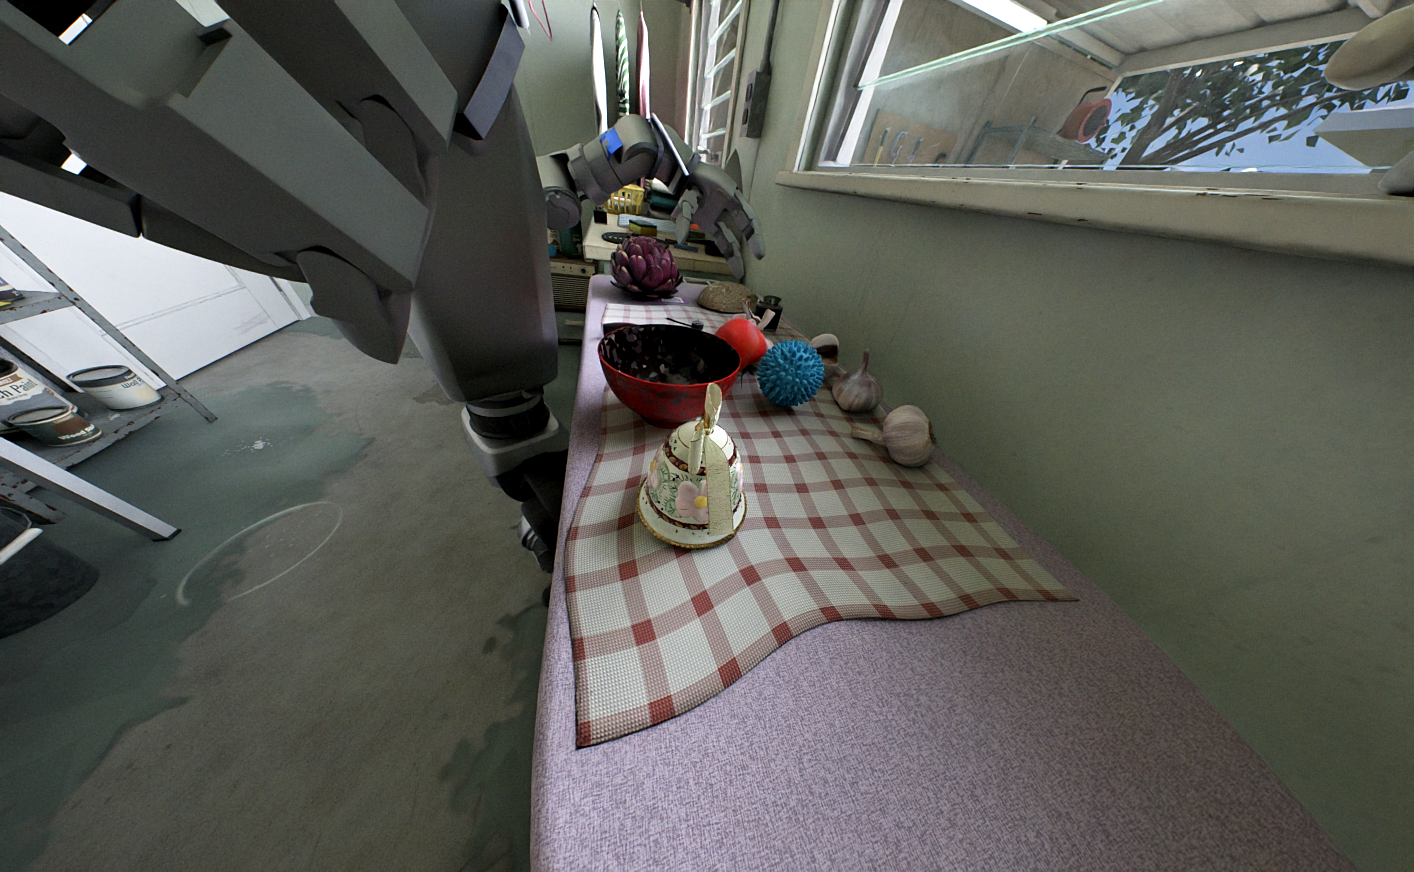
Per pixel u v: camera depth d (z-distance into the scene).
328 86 0.082
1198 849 0.127
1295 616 0.180
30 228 1.057
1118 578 0.245
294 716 0.690
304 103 0.061
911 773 0.131
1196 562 0.211
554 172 0.427
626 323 0.403
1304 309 0.174
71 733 0.626
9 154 0.068
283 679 0.731
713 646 0.154
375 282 0.079
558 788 0.113
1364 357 0.160
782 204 0.708
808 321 0.632
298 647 0.778
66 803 0.567
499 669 0.806
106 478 1.016
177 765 0.617
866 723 0.141
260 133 0.055
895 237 0.426
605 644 0.148
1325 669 0.173
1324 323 0.169
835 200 0.538
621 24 1.240
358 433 1.323
